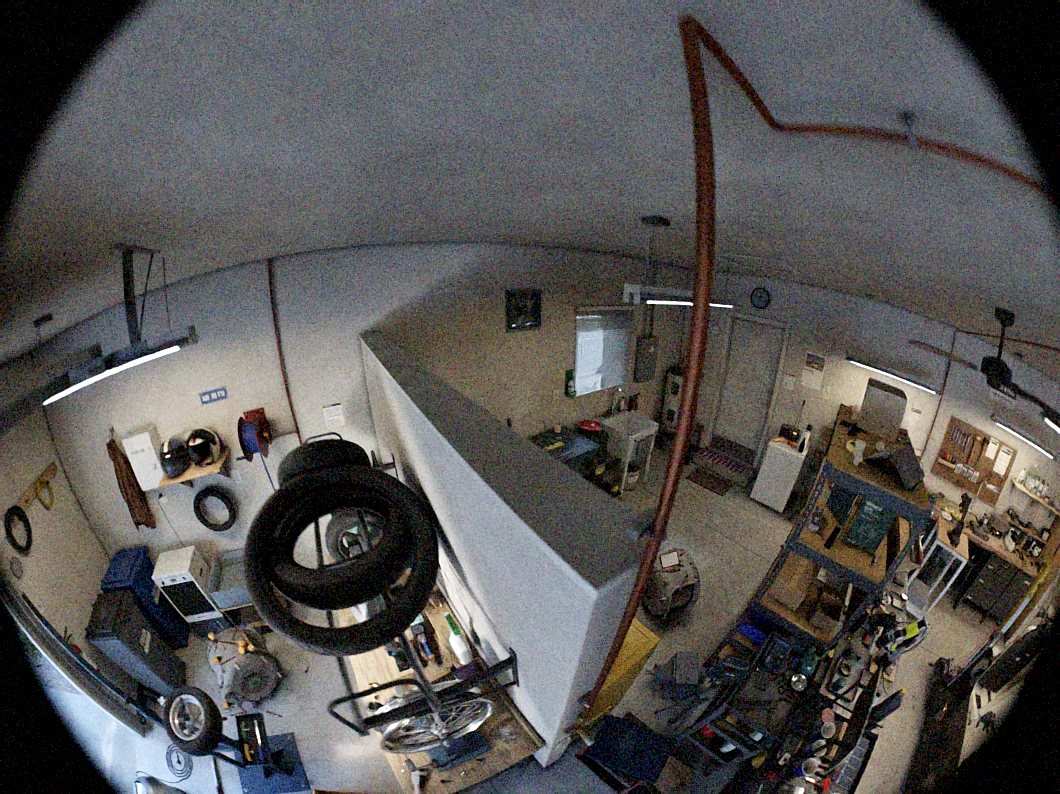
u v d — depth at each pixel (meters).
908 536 0.886
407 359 1.305
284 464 0.985
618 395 3.997
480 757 0.760
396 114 0.378
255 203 0.587
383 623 0.685
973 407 1.130
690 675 1.460
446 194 0.955
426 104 0.364
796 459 2.908
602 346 3.524
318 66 0.191
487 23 0.187
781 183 0.526
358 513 1.216
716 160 0.521
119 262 0.391
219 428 1.587
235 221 0.658
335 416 2.135
